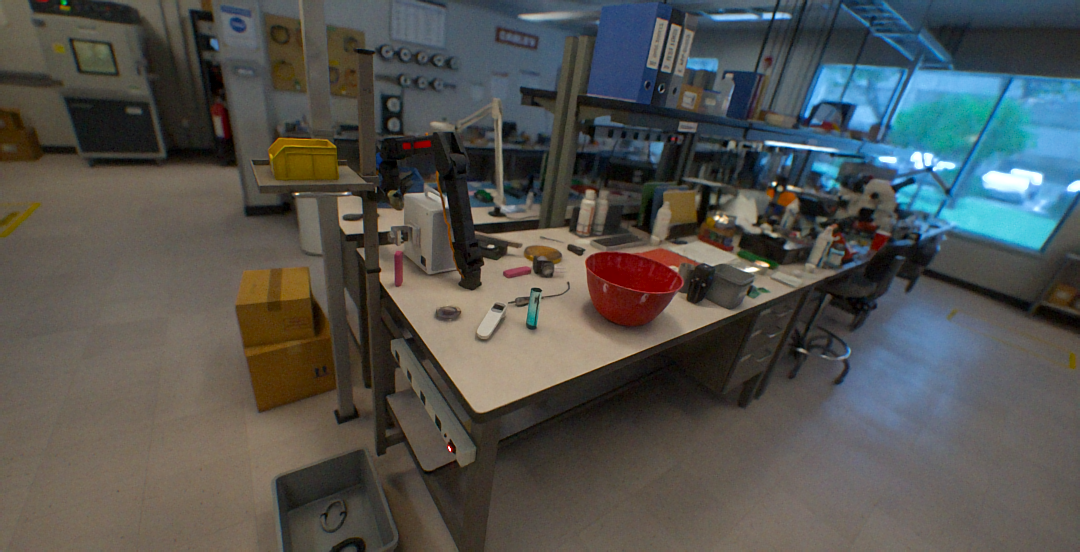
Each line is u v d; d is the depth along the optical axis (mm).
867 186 2302
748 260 1869
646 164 2921
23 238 2764
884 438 2082
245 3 3075
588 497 1550
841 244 1941
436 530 1358
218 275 2674
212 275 2663
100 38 4004
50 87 4454
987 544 1571
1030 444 2188
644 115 1541
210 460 1471
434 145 1115
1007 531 1639
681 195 2046
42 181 3818
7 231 2823
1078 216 3912
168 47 4880
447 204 1261
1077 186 3890
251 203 3666
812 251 1907
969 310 4046
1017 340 3510
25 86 4342
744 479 1725
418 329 1005
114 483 1341
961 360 3008
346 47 3642
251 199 3653
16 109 4284
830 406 2274
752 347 1739
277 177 906
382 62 3879
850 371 2649
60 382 1689
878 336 3193
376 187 1007
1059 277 4074
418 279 1250
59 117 4591
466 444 917
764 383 2182
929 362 2910
